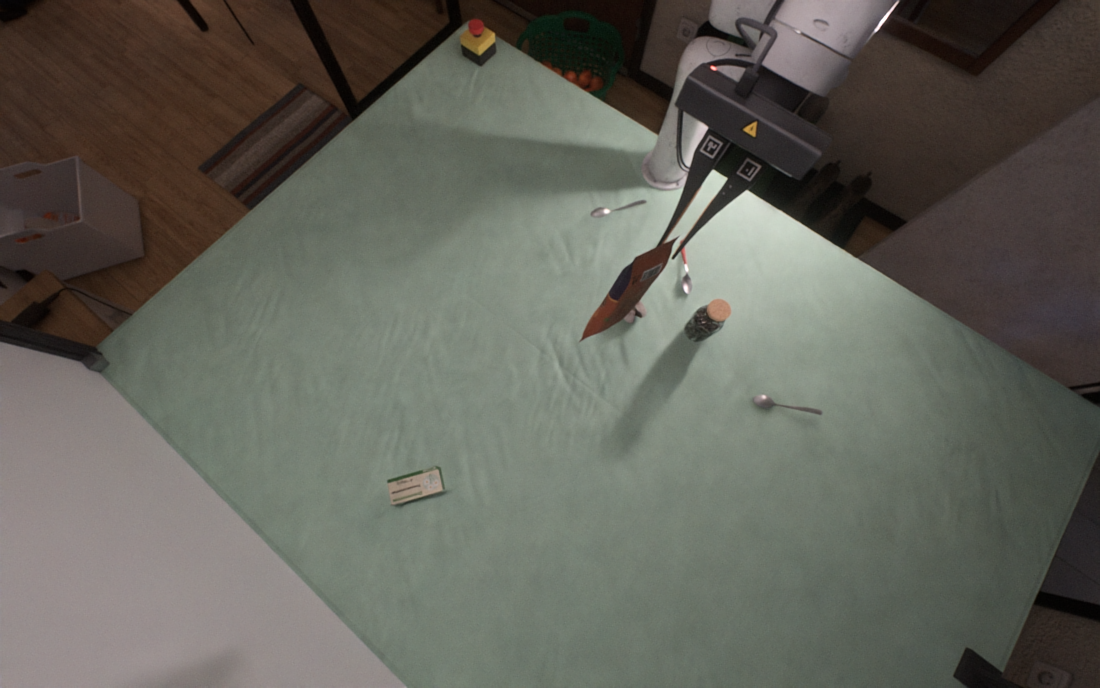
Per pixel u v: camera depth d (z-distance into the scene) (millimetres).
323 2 2254
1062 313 1431
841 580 790
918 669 750
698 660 756
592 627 771
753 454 854
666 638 765
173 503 720
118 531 589
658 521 820
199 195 1925
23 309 1277
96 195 1692
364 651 747
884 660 754
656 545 808
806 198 1783
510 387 894
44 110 2064
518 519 822
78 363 879
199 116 2049
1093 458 849
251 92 2088
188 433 871
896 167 1663
